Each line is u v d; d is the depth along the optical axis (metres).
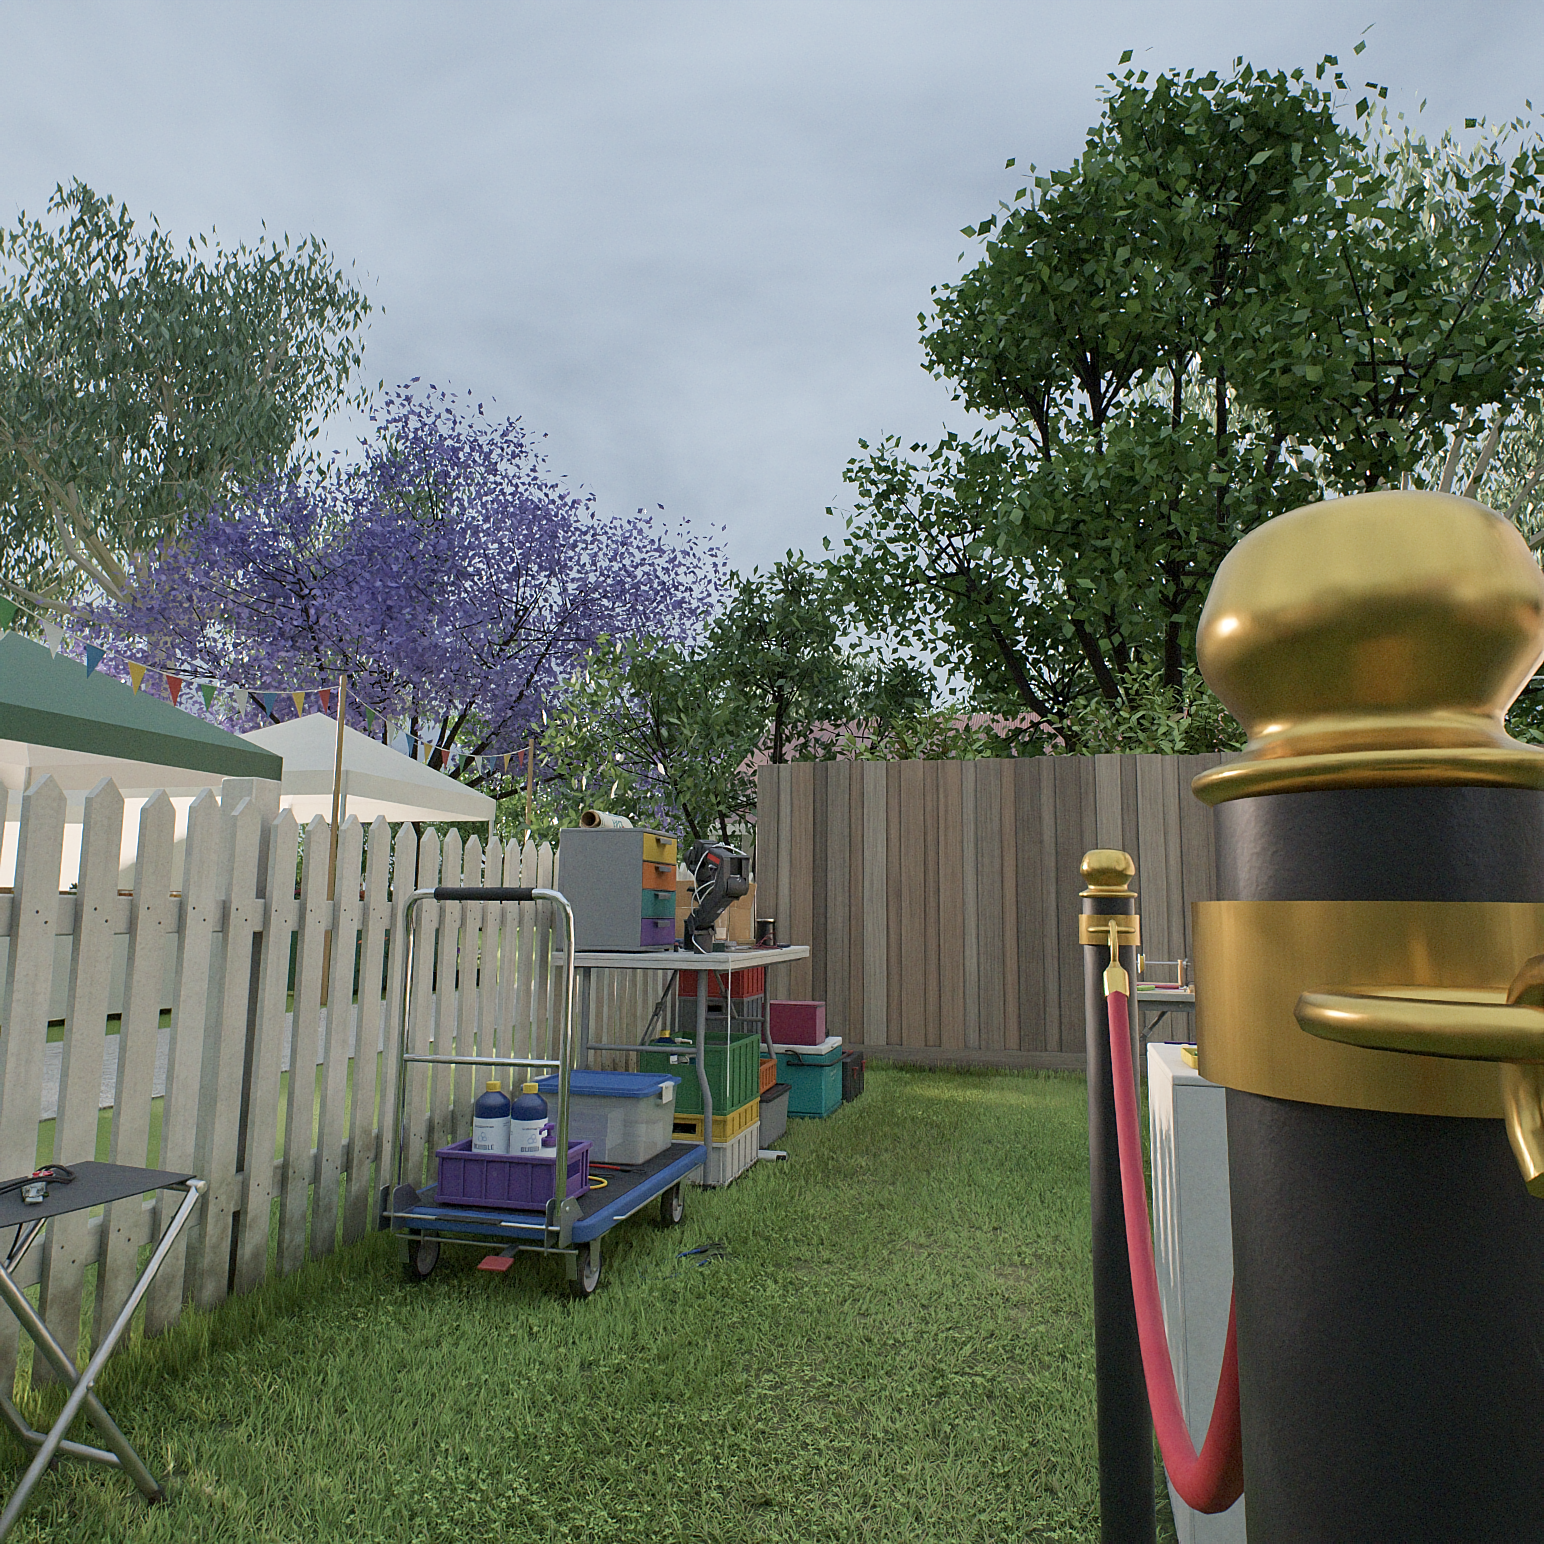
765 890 6.253
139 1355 1.953
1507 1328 0.144
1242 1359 0.169
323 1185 2.534
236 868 2.285
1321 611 0.161
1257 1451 0.163
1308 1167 0.157
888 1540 1.509
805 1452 1.749
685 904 4.370
